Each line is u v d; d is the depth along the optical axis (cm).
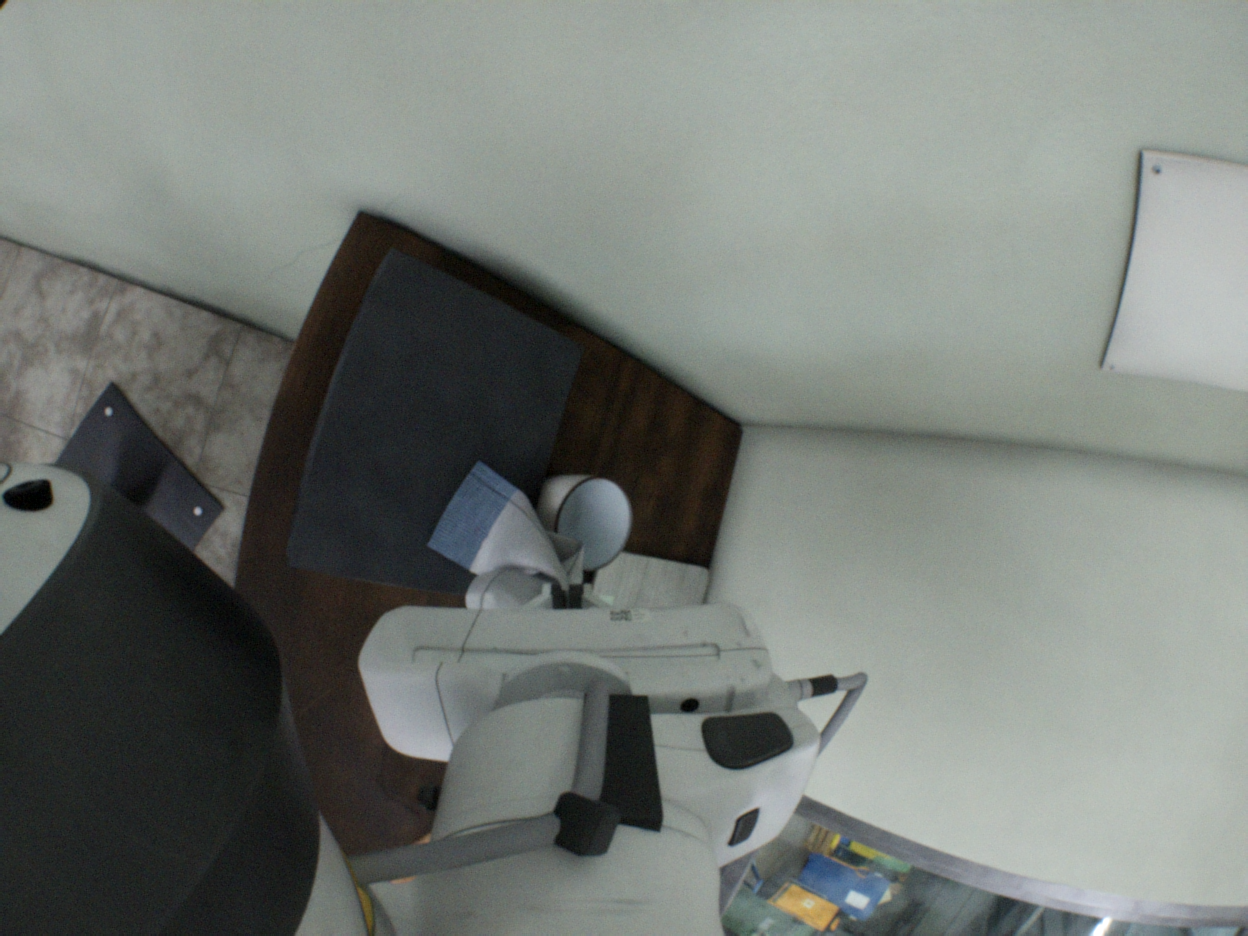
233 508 80.1
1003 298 20.9
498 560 32.7
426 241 34.5
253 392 80.8
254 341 78.8
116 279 47.7
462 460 34.0
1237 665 13.0
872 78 11.5
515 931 5.7
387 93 16.6
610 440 51.0
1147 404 20.4
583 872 7.3
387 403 29.2
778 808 12.5
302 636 29.7
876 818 39.6
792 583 57.8
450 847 6.7
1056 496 35.8
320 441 26.1
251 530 26.4
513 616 21.8
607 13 11.6
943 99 10.8
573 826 7.5
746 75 13.7
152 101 10.5
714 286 33.1
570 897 6.7
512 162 22.9
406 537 31.4
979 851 29.2
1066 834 22.6
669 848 8.4
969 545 42.5
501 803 8.9
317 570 26.7
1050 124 8.7
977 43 7.4
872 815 40.1
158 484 64.5
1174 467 24.5
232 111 15.1
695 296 35.5
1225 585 16.9
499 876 7.1
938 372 33.6
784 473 63.0
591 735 10.3
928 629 43.5
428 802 11.8
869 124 14.0
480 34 12.9
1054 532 35.2
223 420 76.2
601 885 7.0
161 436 64.7
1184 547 22.3
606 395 49.7
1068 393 26.2
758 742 12.3
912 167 15.3
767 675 18.0
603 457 50.6
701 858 8.8
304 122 18.1
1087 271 14.6
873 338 32.7
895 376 37.5
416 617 20.7
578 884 7.0
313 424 29.3
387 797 35.0
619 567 51.9
